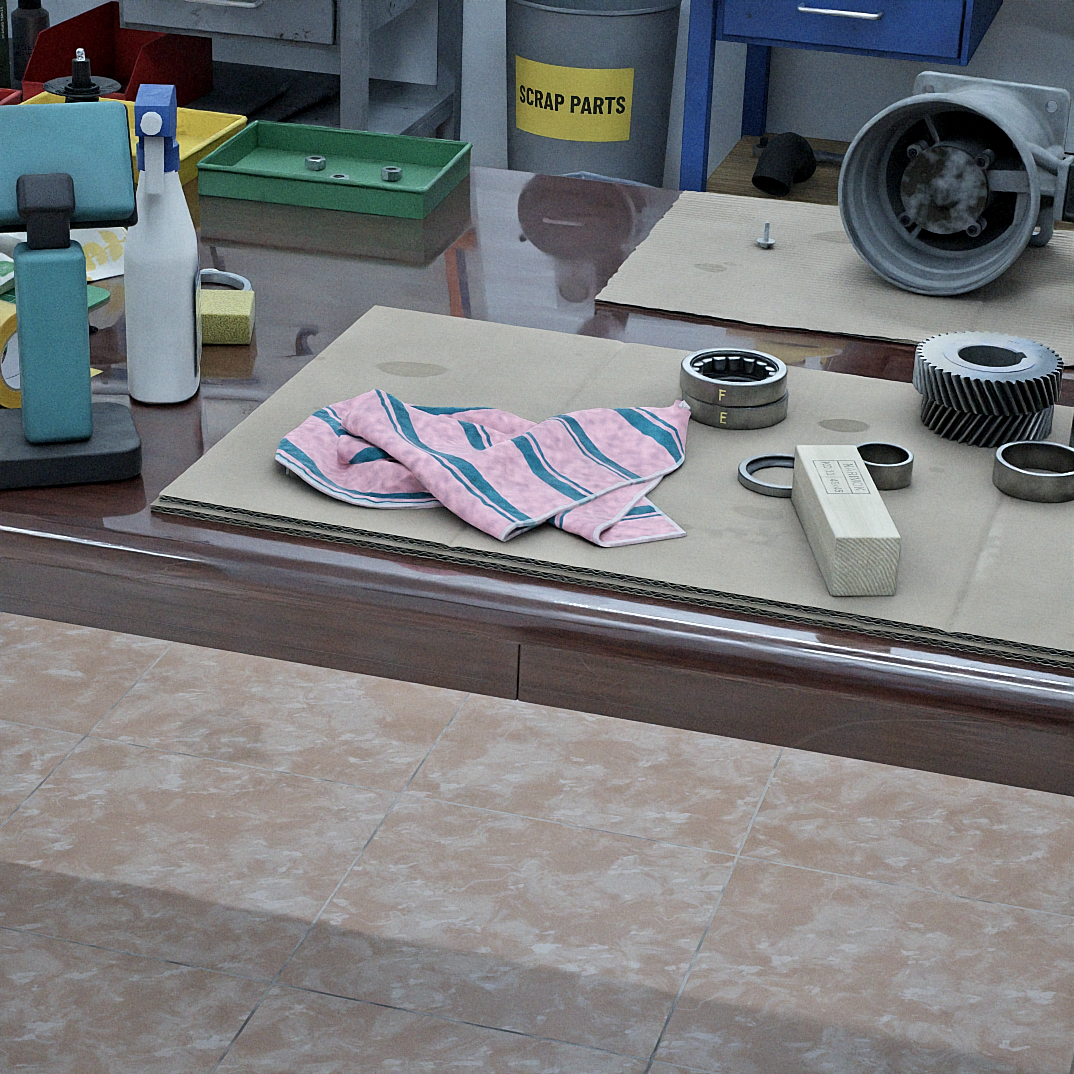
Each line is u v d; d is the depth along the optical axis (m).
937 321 2.274
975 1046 2.556
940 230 2.341
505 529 1.796
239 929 2.698
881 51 4.175
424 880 2.797
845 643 1.704
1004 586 1.765
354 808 2.929
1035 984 2.658
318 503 1.851
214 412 2.032
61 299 1.843
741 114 4.867
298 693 3.174
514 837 2.885
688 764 3.048
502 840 2.878
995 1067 2.526
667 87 4.638
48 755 3.014
